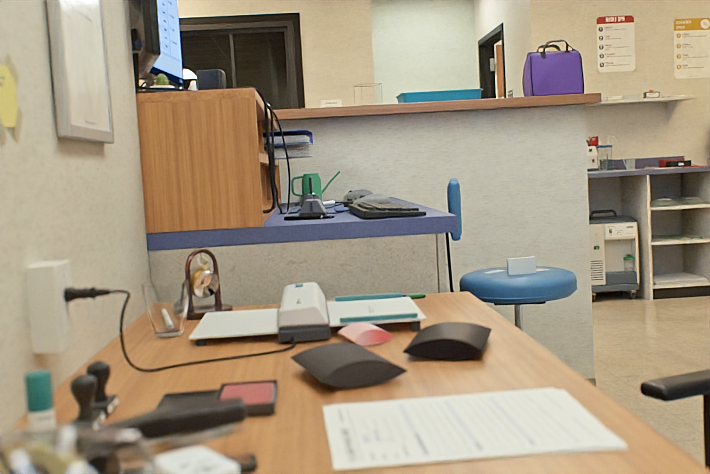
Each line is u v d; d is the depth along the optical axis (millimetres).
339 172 3356
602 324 5175
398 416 949
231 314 1614
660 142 6336
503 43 7061
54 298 1100
